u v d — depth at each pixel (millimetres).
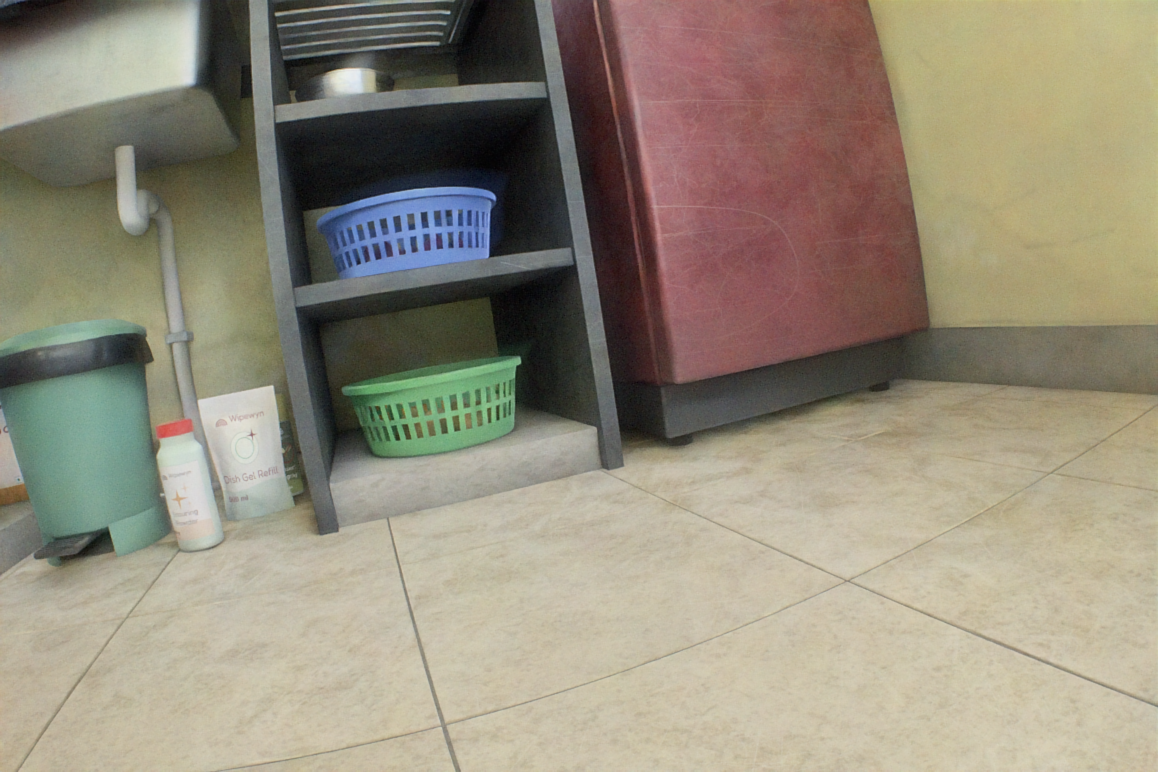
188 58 724
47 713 337
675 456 904
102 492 730
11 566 709
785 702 309
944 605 363
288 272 732
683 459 880
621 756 291
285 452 1002
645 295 898
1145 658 236
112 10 667
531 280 1053
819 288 934
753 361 897
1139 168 647
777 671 341
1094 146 708
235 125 964
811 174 923
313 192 1108
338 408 1285
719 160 866
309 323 970
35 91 643
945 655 310
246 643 464
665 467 853
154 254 1137
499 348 1376
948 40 903
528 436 908
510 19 927
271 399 913
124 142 839
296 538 758
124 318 1121
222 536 772
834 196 940
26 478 695
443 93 794
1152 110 601
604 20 836
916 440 751
